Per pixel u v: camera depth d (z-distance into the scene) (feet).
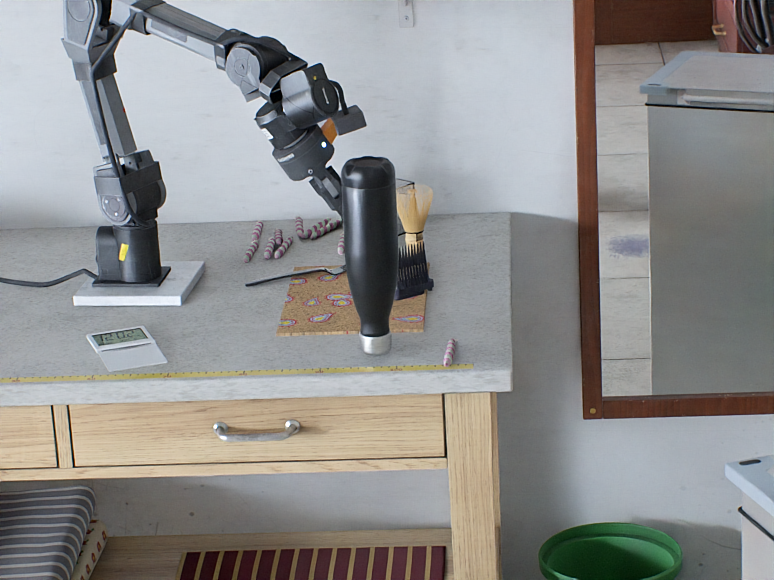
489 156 11.774
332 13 11.567
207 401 9.934
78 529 11.569
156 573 11.790
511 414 12.238
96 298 10.744
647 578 11.624
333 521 12.494
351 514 12.475
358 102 11.713
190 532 12.557
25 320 10.619
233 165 11.855
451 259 11.153
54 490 11.986
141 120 11.799
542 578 12.547
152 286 10.823
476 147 11.762
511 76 11.630
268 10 11.578
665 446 12.257
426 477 12.382
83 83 10.670
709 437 12.227
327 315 10.432
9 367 10.039
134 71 11.715
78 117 11.810
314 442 9.973
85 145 11.858
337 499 12.450
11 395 9.840
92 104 10.680
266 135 10.207
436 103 11.695
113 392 9.813
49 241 11.764
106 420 9.986
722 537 12.416
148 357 10.048
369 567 11.722
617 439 12.256
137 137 11.830
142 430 9.993
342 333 10.223
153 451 10.024
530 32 11.551
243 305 10.664
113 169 10.613
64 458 10.055
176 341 10.246
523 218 11.875
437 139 11.758
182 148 11.838
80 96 11.773
